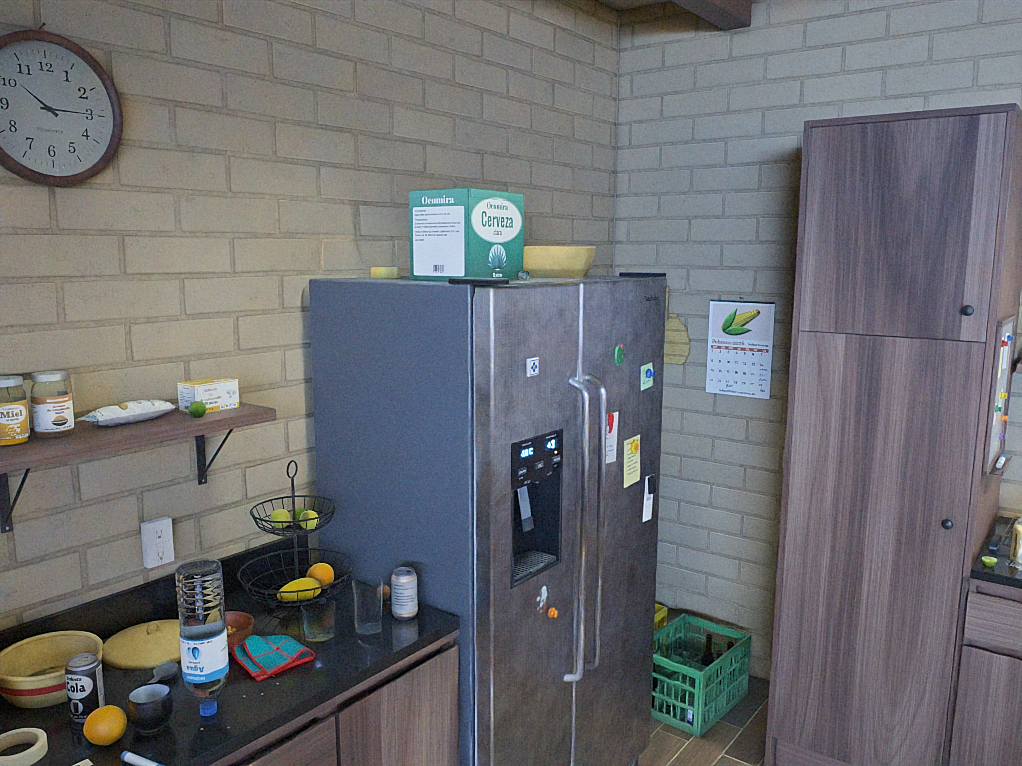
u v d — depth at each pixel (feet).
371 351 7.147
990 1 8.891
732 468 11.479
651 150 11.600
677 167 11.408
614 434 8.003
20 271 5.688
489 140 9.629
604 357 7.698
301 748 5.557
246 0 6.879
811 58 10.120
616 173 12.002
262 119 7.144
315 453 7.812
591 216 11.605
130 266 6.321
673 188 11.477
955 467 7.855
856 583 8.580
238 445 7.287
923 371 7.921
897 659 8.419
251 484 7.434
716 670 10.384
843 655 8.762
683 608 12.245
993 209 7.383
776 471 11.103
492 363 6.347
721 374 11.367
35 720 5.260
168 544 6.739
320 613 6.881
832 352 8.428
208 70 6.675
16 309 5.695
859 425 8.356
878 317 8.110
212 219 6.850
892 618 8.398
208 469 7.066
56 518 6.064
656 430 8.735
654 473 8.804
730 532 11.633
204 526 7.088
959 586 7.966
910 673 8.356
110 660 5.976
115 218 6.190
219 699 5.540
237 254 7.072
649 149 11.617
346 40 7.780
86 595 6.308
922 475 8.047
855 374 8.316
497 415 6.458
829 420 8.536
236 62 6.870
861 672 8.665
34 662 5.836
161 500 6.738
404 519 7.168
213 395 6.454
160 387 6.630
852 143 8.045
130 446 5.655
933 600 8.131
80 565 6.255
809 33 10.093
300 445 7.842
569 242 11.223
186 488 6.913
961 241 7.575
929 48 9.325
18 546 5.863
